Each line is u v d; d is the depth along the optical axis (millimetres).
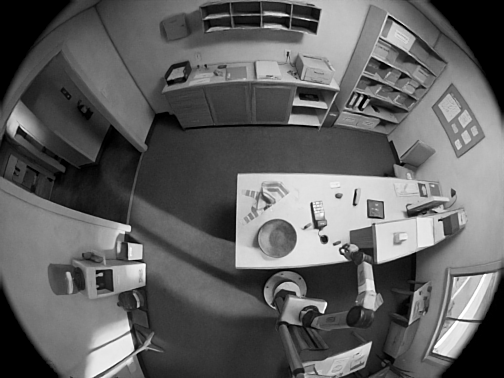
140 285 1493
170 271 1678
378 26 578
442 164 1037
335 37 1067
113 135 2415
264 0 661
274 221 1049
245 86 1525
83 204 1981
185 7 756
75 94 1244
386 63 939
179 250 1758
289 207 1131
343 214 1099
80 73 639
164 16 795
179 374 1146
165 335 1388
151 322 1441
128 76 1418
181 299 1571
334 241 1043
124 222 1872
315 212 1076
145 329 1393
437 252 1044
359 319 388
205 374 1182
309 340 615
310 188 1169
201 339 1397
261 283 1628
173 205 1930
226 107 1835
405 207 1083
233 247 1762
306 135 2192
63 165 2344
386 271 1547
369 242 801
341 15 749
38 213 485
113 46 891
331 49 1247
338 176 1193
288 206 1133
